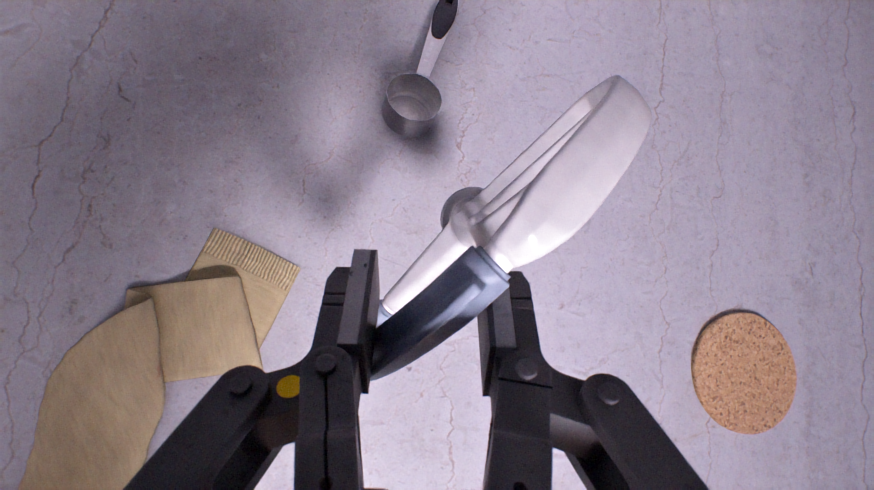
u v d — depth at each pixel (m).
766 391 0.446
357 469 0.101
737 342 0.447
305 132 0.399
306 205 0.391
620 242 0.444
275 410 0.121
